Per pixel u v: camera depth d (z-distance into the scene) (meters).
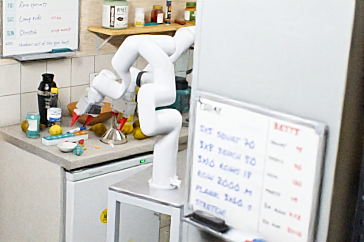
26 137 3.429
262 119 1.729
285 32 1.656
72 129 3.602
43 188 3.316
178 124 2.894
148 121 2.820
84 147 3.334
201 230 1.947
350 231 1.736
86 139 3.455
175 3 4.233
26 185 3.414
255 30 1.717
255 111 1.736
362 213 1.666
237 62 1.770
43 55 3.569
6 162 3.510
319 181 1.642
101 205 3.343
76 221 3.257
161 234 3.702
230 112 1.797
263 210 1.769
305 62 1.630
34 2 3.542
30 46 3.583
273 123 1.707
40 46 3.625
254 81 1.742
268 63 1.704
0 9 3.416
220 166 1.847
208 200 1.897
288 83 1.672
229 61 1.788
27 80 3.619
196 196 1.926
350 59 1.561
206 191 1.897
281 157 1.705
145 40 2.858
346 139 1.625
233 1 1.751
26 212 3.450
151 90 2.810
